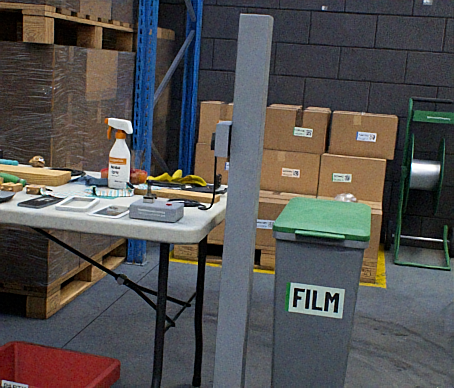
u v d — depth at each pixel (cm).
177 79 529.4
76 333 310.0
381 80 501.5
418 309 376.0
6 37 357.1
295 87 513.7
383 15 494.9
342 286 211.7
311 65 509.2
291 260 213.2
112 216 195.6
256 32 192.4
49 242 317.2
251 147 197.6
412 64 495.9
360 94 505.7
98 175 263.5
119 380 267.9
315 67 508.8
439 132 499.5
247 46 193.5
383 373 291.7
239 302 205.3
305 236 209.8
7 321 318.4
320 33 504.4
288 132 453.8
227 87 523.1
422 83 496.6
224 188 248.6
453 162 500.8
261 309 357.6
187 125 514.4
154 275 401.3
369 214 238.1
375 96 504.0
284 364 220.2
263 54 193.0
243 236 202.0
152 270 410.6
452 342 332.3
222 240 430.5
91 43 349.2
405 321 355.9
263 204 422.1
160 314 205.9
